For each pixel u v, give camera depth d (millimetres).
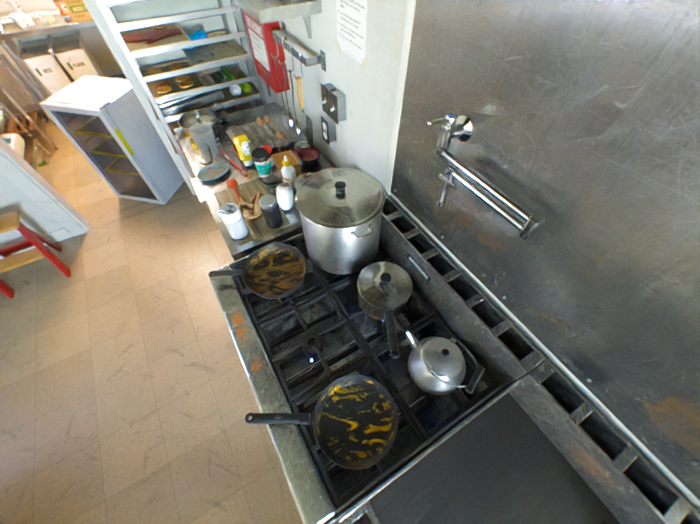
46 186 2186
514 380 923
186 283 2207
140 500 1473
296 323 1302
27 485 1507
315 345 995
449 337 1060
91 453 1587
